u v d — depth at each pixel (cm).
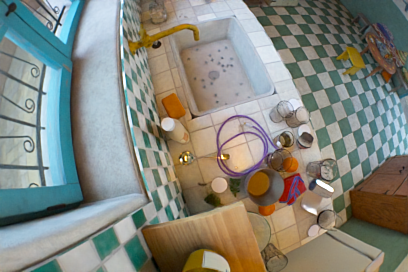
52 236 7.9
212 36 84.3
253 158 61.0
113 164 32.2
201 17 73.0
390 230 69.6
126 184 31.5
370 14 145.8
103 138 33.2
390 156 142.7
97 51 37.7
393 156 129.4
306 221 56.1
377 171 129.1
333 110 153.5
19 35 13.2
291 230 55.6
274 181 55.9
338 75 161.4
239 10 74.1
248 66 80.3
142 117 42.3
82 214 16.5
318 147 61.4
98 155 32.6
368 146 145.9
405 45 105.8
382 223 82.7
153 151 43.1
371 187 110.4
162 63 68.1
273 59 68.3
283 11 178.7
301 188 56.8
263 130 61.9
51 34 24.5
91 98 35.0
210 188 59.2
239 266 20.5
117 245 14.9
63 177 25.8
